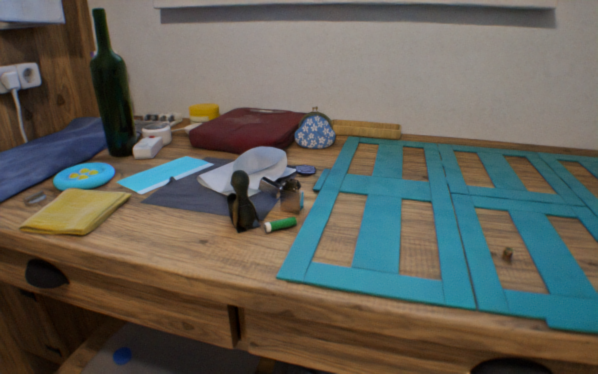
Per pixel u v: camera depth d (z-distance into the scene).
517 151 0.840
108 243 0.487
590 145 0.878
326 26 0.940
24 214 0.557
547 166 0.749
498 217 0.556
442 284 0.407
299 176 0.710
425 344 0.417
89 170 0.696
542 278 0.412
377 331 0.389
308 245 0.481
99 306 0.564
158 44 1.084
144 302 0.526
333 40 0.950
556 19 0.794
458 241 0.488
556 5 0.736
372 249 0.472
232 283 0.418
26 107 0.932
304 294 0.399
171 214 0.566
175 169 0.724
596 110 0.843
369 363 0.453
